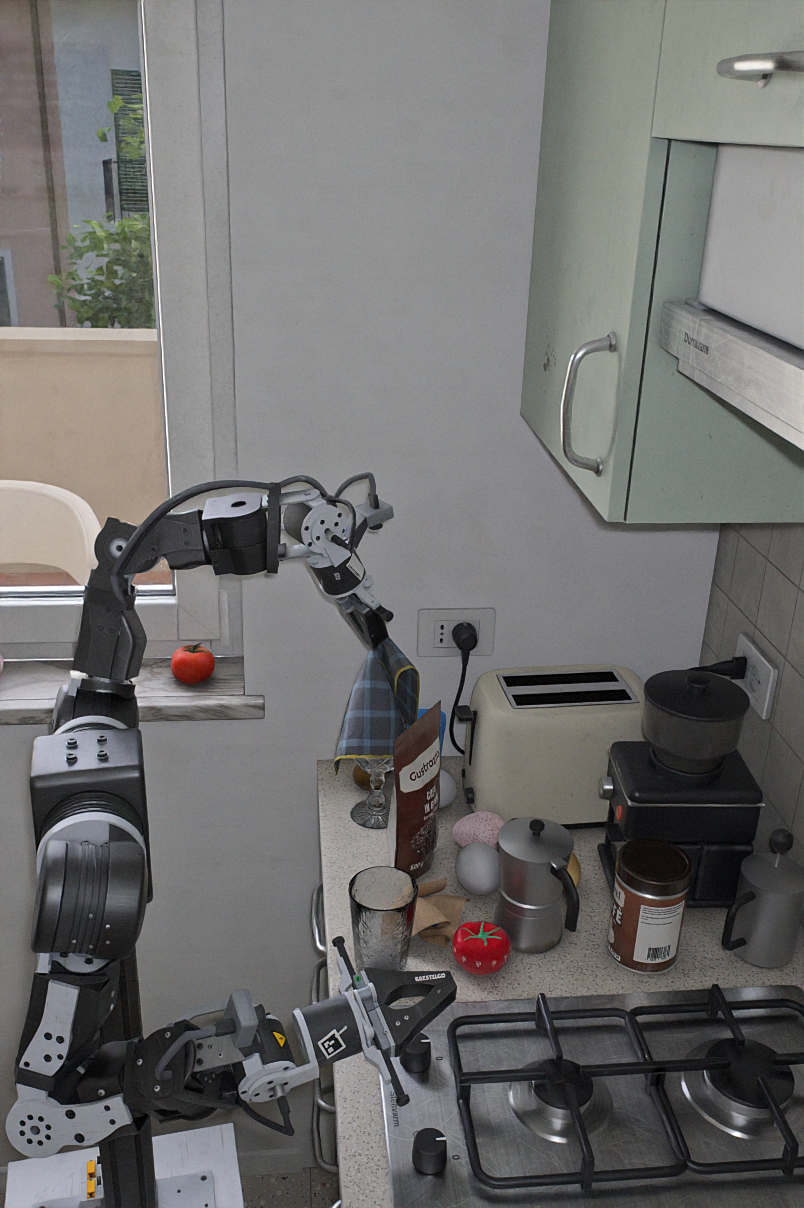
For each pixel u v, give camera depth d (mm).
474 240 1446
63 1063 1070
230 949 1879
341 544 1228
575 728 1516
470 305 1480
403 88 1363
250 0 1308
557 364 1312
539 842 1316
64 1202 1496
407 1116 1118
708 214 1005
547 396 1364
